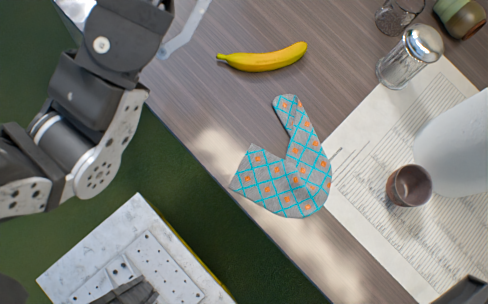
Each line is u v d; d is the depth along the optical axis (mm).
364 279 645
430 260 663
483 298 295
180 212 1347
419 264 659
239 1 759
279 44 742
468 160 559
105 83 323
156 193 1355
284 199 666
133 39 301
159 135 1408
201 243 1327
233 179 667
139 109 356
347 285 640
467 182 595
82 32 715
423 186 647
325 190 674
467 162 563
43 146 349
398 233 670
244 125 695
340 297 634
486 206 698
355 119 717
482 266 668
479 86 764
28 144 320
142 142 1396
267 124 699
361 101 728
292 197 665
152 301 709
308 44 748
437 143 629
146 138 1401
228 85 711
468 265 666
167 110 689
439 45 608
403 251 663
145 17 293
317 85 727
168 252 858
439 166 633
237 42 735
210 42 730
